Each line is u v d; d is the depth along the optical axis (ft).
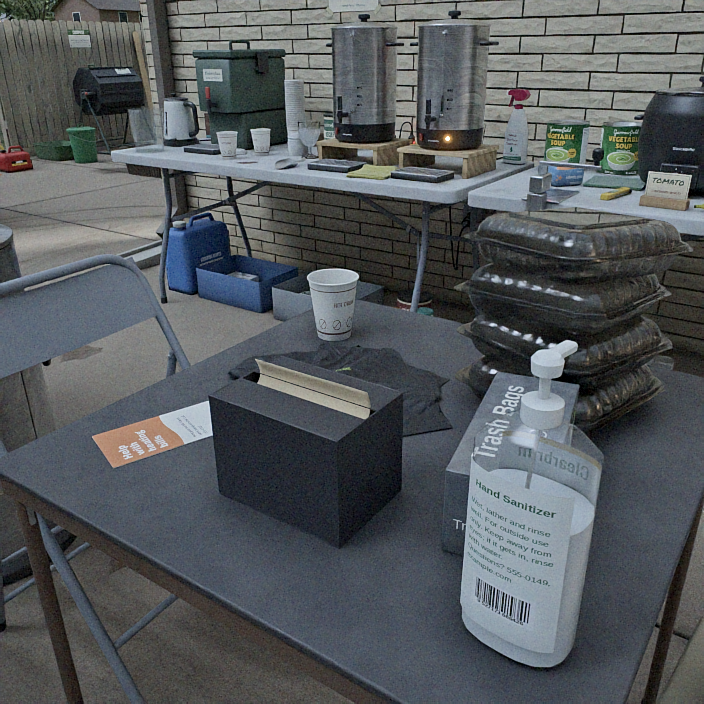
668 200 6.549
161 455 2.852
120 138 29.790
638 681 4.549
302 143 9.895
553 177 7.620
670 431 2.997
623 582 2.159
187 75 12.863
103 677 4.611
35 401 5.385
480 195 7.303
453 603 2.083
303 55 11.262
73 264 4.599
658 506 2.512
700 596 5.244
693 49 8.145
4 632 4.974
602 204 6.795
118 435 2.996
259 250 13.375
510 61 9.401
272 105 10.766
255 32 11.646
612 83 8.769
